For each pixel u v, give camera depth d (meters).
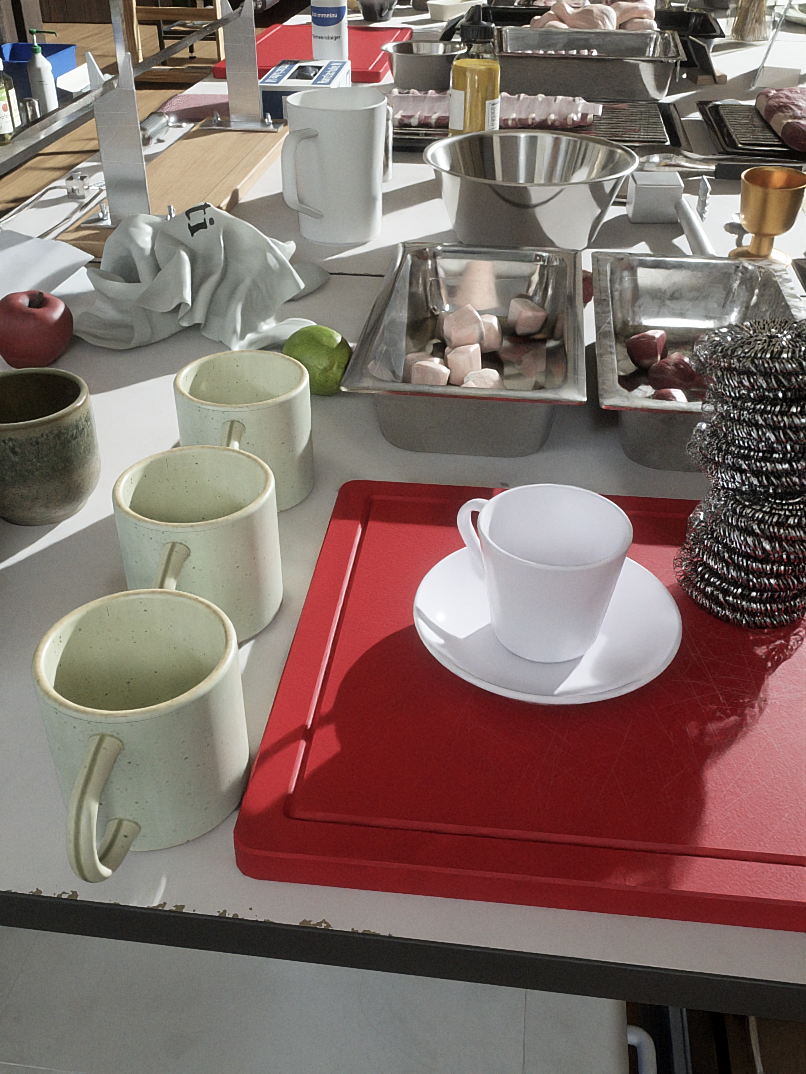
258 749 0.548
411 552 0.662
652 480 0.774
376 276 1.129
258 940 0.467
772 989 0.439
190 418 0.697
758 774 0.507
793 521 0.576
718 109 1.699
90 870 0.433
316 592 0.627
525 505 0.577
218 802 0.496
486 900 0.468
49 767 0.537
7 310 0.890
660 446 0.766
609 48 2.042
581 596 0.526
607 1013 0.811
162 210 1.251
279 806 0.490
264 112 1.661
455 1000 0.817
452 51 1.961
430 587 0.596
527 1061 0.778
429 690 0.556
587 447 0.815
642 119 1.630
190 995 0.820
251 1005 0.813
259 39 2.258
